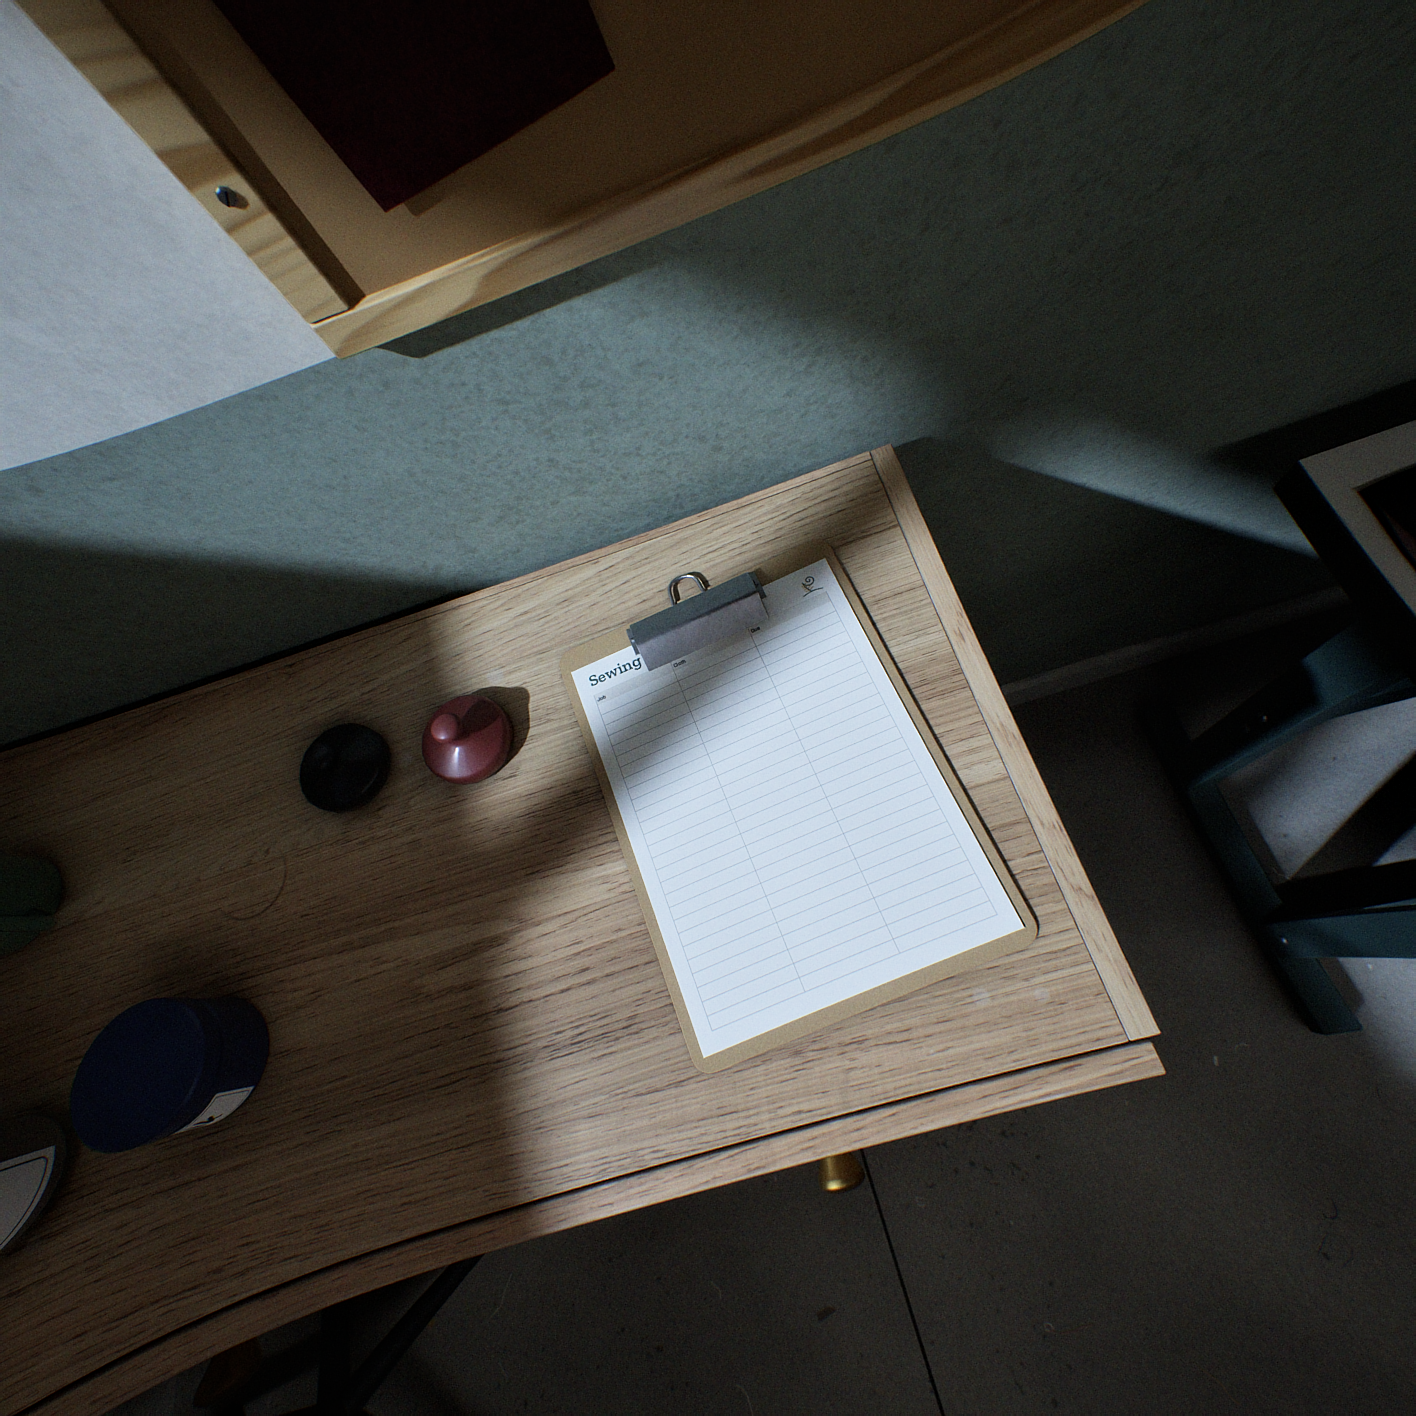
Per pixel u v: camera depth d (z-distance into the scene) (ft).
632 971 1.774
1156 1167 3.953
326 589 2.130
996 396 2.125
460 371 1.605
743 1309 4.111
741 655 1.949
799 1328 4.041
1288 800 4.333
